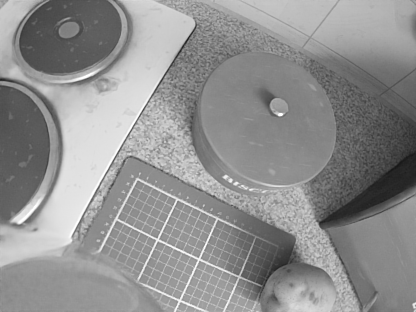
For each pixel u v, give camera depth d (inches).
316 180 14.81
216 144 11.47
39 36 13.75
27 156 11.94
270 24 16.59
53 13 14.31
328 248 13.84
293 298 10.18
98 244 11.89
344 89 17.04
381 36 13.52
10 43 13.66
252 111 12.13
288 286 10.47
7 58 13.38
